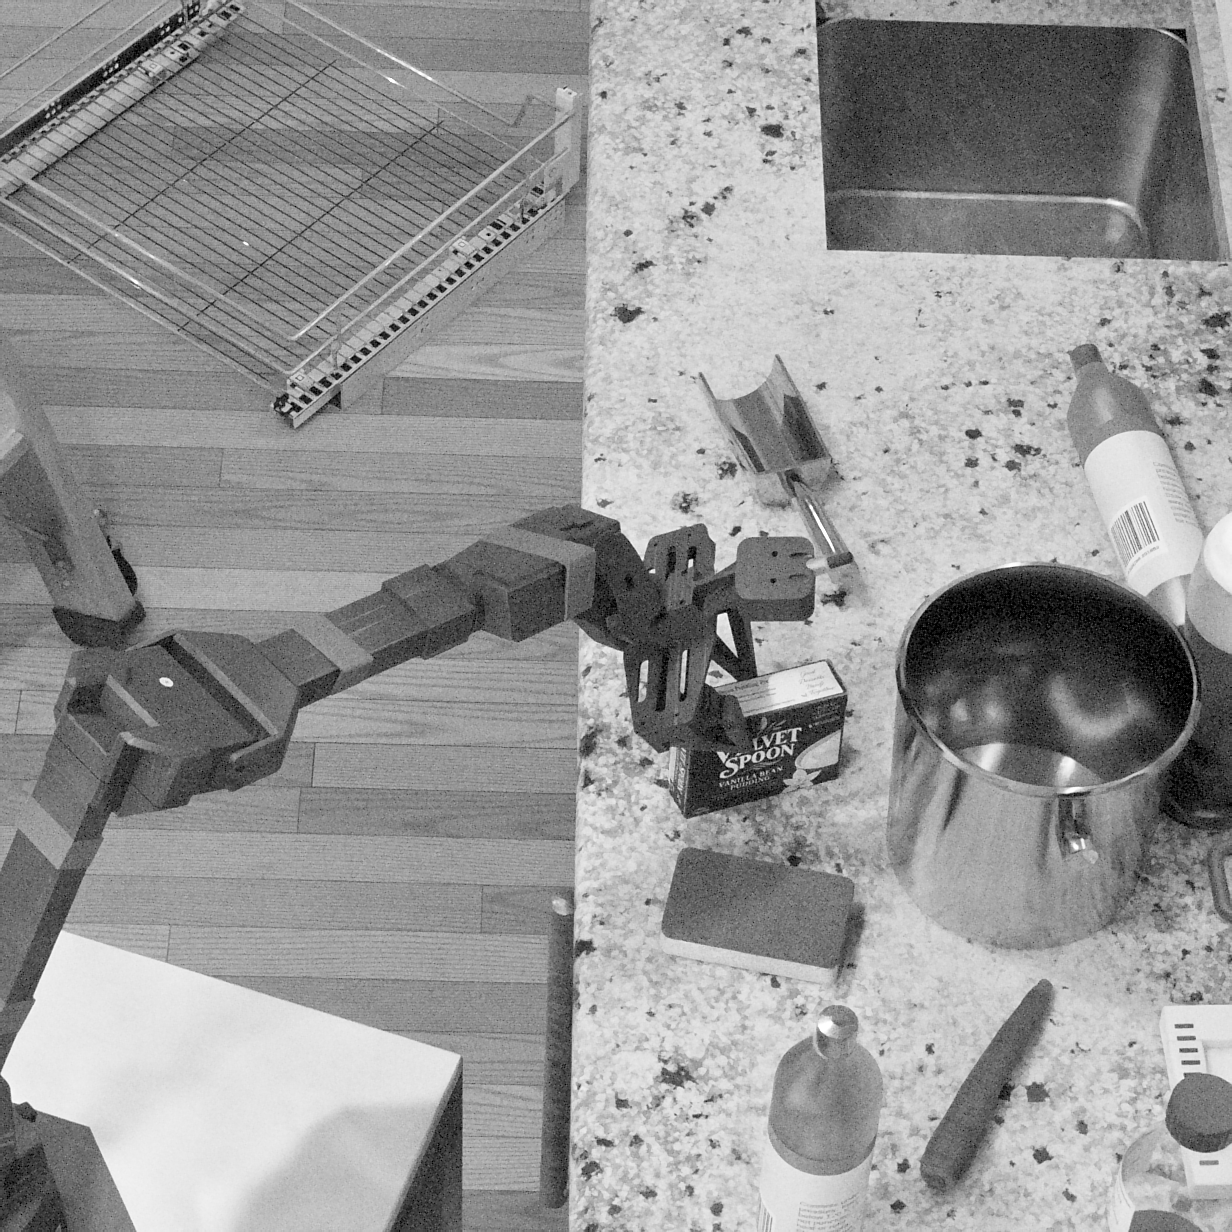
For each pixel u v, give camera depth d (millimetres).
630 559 2103
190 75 4138
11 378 3322
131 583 3558
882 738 2343
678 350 2574
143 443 3750
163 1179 2158
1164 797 2170
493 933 3349
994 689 2291
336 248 3955
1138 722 2251
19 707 3510
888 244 2967
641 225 2659
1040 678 2284
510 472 3740
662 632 2159
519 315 3894
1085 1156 2136
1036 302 2619
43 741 3483
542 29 4212
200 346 3795
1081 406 2482
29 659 3551
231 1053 2219
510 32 4207
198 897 3366
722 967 2218
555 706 3533
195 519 3682
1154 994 2215
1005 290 2626
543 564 2036
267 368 3829
